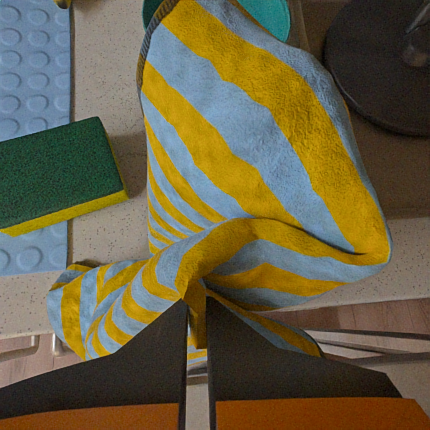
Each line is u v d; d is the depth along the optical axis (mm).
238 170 110
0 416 63
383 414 61
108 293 221
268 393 67
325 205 110
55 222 282
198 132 116
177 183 141
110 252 285
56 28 347
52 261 276
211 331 94
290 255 121
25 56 335
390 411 62
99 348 176
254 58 105
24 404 65
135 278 136
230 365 75
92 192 264
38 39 342
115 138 318
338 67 339
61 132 275
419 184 318
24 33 342
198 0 117
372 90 332
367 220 107
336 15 362
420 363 246
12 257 275
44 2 355
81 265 274
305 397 66
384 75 337
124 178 306
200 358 230
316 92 102
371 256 112
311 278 125
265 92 100
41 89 325
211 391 77
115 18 361
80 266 274
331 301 284
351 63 341
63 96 324
